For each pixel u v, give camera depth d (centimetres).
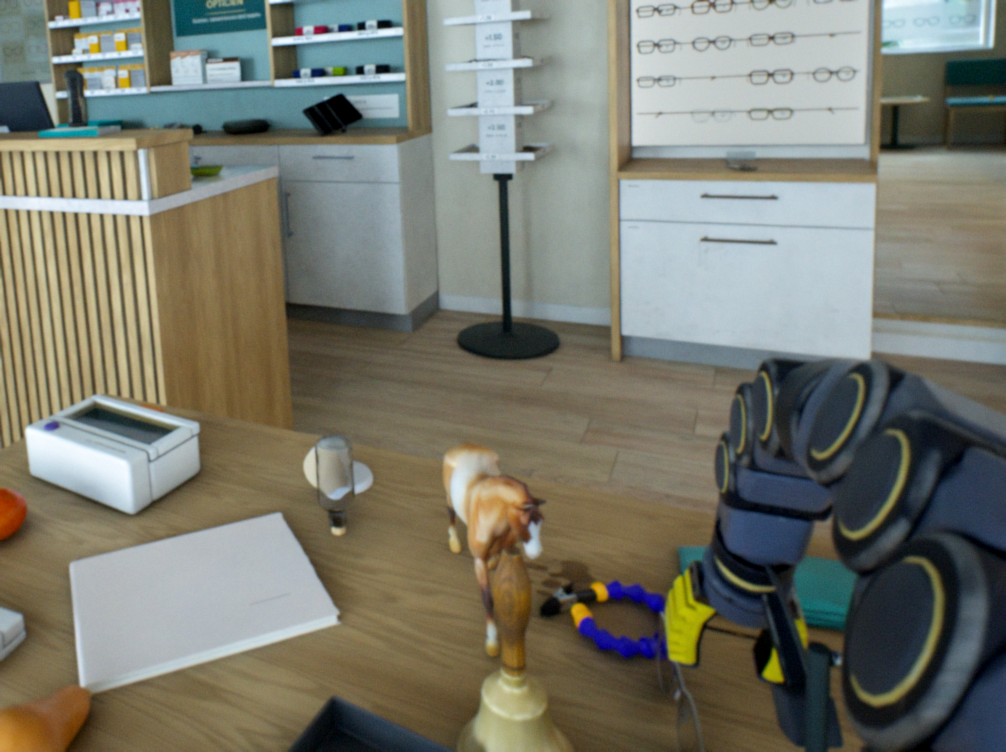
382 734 58.4
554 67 353.2
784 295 286.9
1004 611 16.6
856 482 23.4
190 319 223.0
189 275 222.4
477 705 62.4
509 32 319.3
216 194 232.3
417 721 61.3
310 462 90.8
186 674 67.7
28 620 75.8
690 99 322.5
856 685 18.9
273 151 381.4
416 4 366.3
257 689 65.5
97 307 222.9
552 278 367.4
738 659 65.1
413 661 67.4
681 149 331.4
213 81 419.8
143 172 209.2
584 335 347.4
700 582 52.0
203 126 451.2
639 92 331.5
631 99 333.4
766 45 306.7
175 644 69.9
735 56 312.4
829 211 276.3
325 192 370.6
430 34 379.1
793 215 281.9
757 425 38.0
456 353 337.0
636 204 307.3
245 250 246.5
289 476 98.8
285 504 92.6
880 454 22.9
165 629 71.8
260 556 81.5
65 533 89.8
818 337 283.6
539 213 366.0
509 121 324.5
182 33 445.2
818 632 67.4
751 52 309.5
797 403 33.0
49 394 238.8
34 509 95.2
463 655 67.6
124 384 221.1
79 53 460.4
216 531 86.4
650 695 62.2
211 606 74.5
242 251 245.1
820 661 38.4
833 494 26.5
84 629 72.6
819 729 38.9
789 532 45.4
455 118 379.1
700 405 274.7
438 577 77.9
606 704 61.6
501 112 315.9
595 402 282.5
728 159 317.9
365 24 371.5
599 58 343.3
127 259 213.6
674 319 306.6
